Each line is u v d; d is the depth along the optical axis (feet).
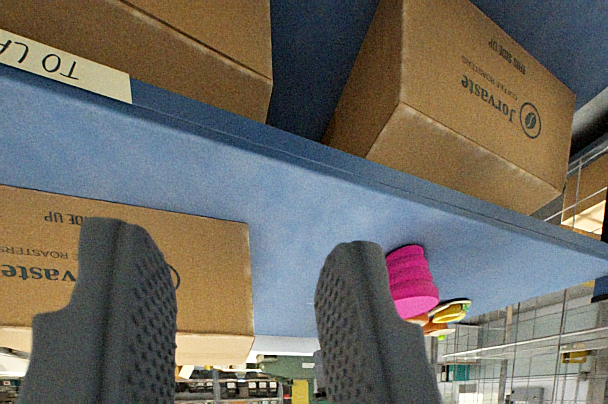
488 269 0.948
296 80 0.946
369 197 0.580
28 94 0.368
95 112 0.393
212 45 0.648
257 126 0.465
